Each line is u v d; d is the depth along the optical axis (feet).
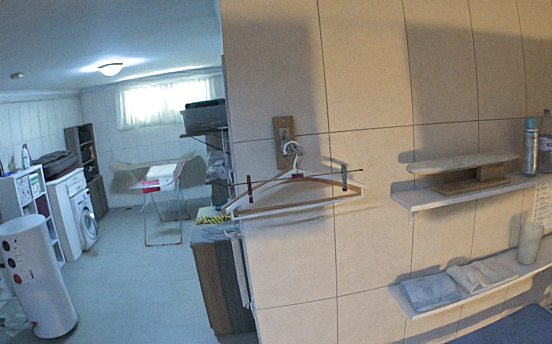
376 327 4.287
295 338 4.125
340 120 3.624
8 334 7.874
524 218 4.360
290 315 4.034
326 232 3.864
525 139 3.764
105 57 10.573
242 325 9.136
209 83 21.542
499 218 4.257
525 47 3.795
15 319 8.821
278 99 3.486
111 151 21.576
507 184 3.643
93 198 19.206
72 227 14.334
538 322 3.848
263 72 3.407
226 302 8.908
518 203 4.274
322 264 3.943
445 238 4.151
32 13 4.213
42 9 4.231
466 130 3.883
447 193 3.521
